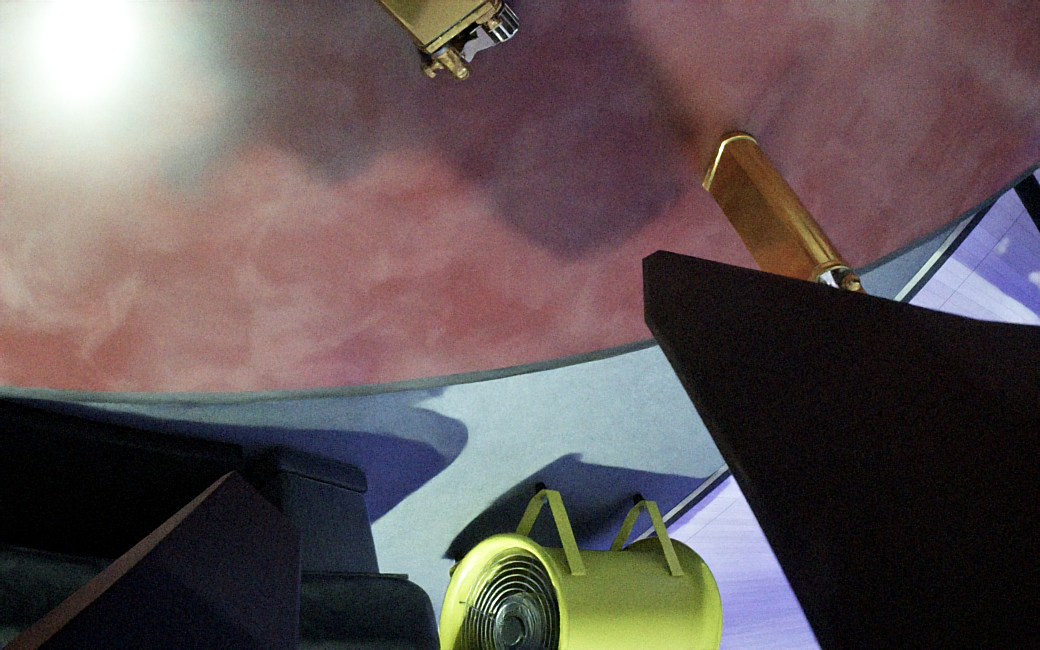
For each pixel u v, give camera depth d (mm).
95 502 1207
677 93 239
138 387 292
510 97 232
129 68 207
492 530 1537
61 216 236
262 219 249
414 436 1268
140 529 1278
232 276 263
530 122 239
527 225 267
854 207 288
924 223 304
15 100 207
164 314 269
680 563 1449
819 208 285
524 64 225
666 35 224
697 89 239
